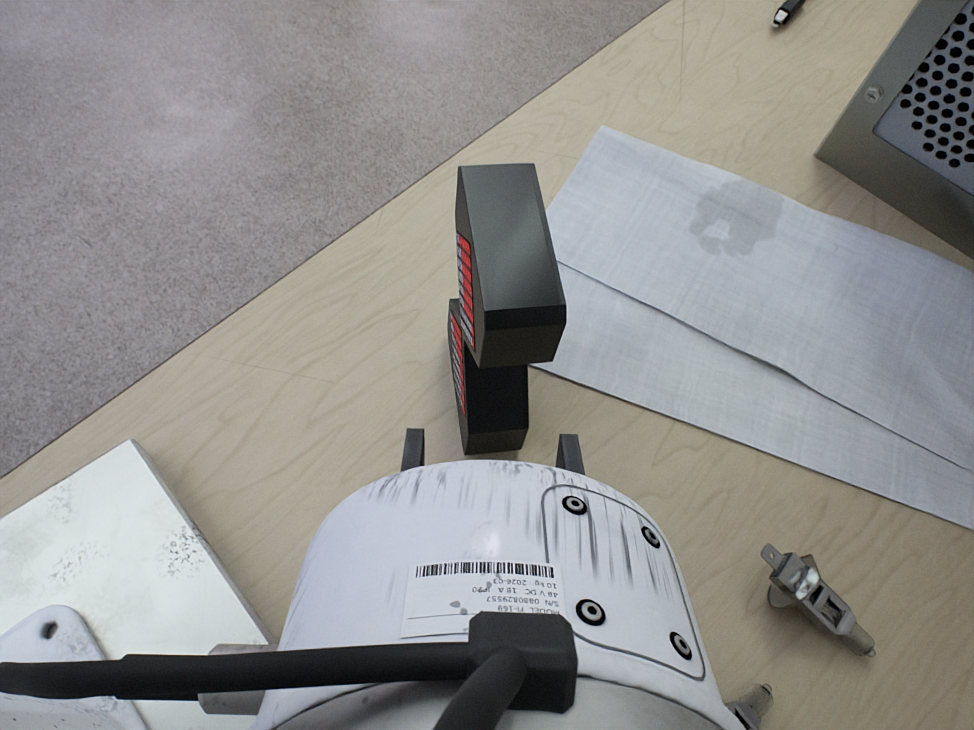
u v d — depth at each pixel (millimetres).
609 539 119
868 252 321
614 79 374
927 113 311
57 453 256
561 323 185
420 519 118
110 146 1268
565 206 328
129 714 203
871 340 308
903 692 243
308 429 269
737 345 298
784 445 282
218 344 282
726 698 238
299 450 265
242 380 276
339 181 1276
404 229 317
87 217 1193
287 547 248
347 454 266
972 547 270
